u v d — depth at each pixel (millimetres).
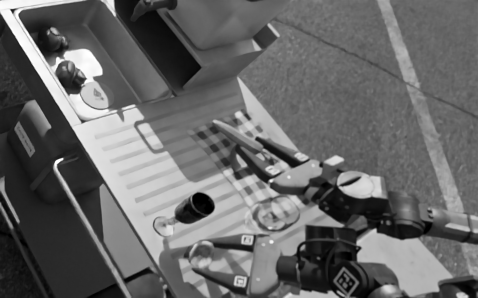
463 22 3940
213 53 1308
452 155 2949
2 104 2254
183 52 1491
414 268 1232
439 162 2879
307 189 957
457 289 1048
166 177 1212
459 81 3432
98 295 1723
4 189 1824
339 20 3448
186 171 1239
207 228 1161
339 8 3538
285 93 2846
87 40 1582
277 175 985
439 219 858
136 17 1297
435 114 3135
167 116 1325
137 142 1248
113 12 1505
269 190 1278
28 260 1710
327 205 913
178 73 1433
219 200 1216
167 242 1110
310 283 887
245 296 2047
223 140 1332
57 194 1738
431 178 2781
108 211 1892
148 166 1215
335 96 2958
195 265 1006
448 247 2519
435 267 1253
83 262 1749
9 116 2038
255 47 1373
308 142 2669
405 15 3745
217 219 1183
